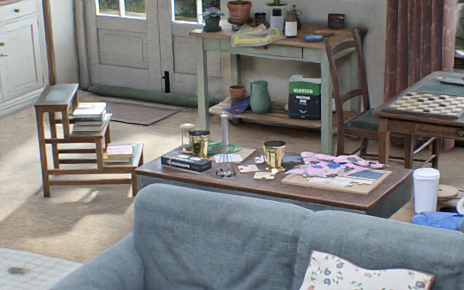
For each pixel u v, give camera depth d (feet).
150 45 27.305
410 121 18.499
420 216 13.888
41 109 20.790
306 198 14.132
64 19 27.528
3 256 15.792
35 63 27.032
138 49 27.535
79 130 21.206
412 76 23.115
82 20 27.814
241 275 13.689
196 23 26.560
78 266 15.458
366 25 23.538
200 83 23.875
